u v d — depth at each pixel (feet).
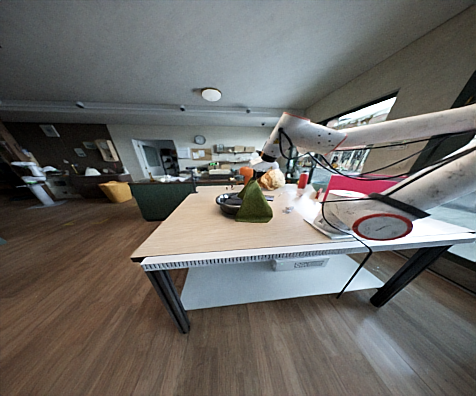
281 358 2.035
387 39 3.612
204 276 2.859
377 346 2.159
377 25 3.234
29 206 9.072
